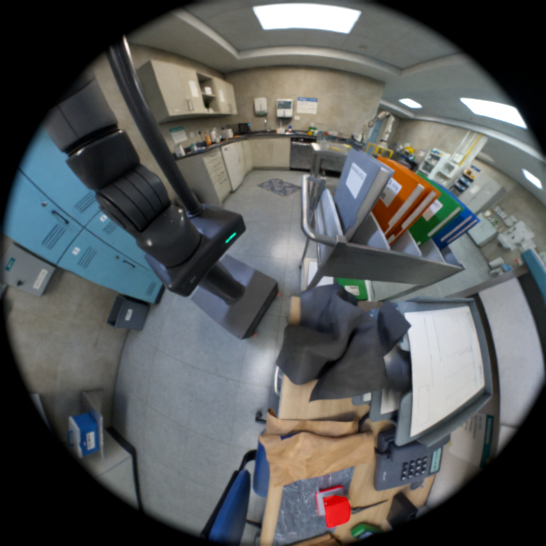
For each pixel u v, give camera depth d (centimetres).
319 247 45.2
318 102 141.8
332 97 127.3
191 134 110.5
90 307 42.8
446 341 11.6
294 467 9.5
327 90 116.4
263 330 91.3
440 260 25.6
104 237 41.1
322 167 233.6
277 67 84.1
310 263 99.0
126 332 74.9
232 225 35.8
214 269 44.9
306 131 202.5
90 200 26.5
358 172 25.3
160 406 48.8
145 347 72.9
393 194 24.8
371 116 140.4
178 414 49.0
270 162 245.2
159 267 26.5
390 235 33.0
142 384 54.6
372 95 101.6
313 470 8.7
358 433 12.8
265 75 98.2
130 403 40.9
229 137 166.3
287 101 139.0
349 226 32.8
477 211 149.9
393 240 35.0
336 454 10.4
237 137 161.8
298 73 93.3
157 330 83.1
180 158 100.3
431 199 18.8
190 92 55.6
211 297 74.1
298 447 12.4
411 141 213.4
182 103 57.6
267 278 81.8
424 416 6.3
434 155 158.1
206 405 57.6
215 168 133.7
